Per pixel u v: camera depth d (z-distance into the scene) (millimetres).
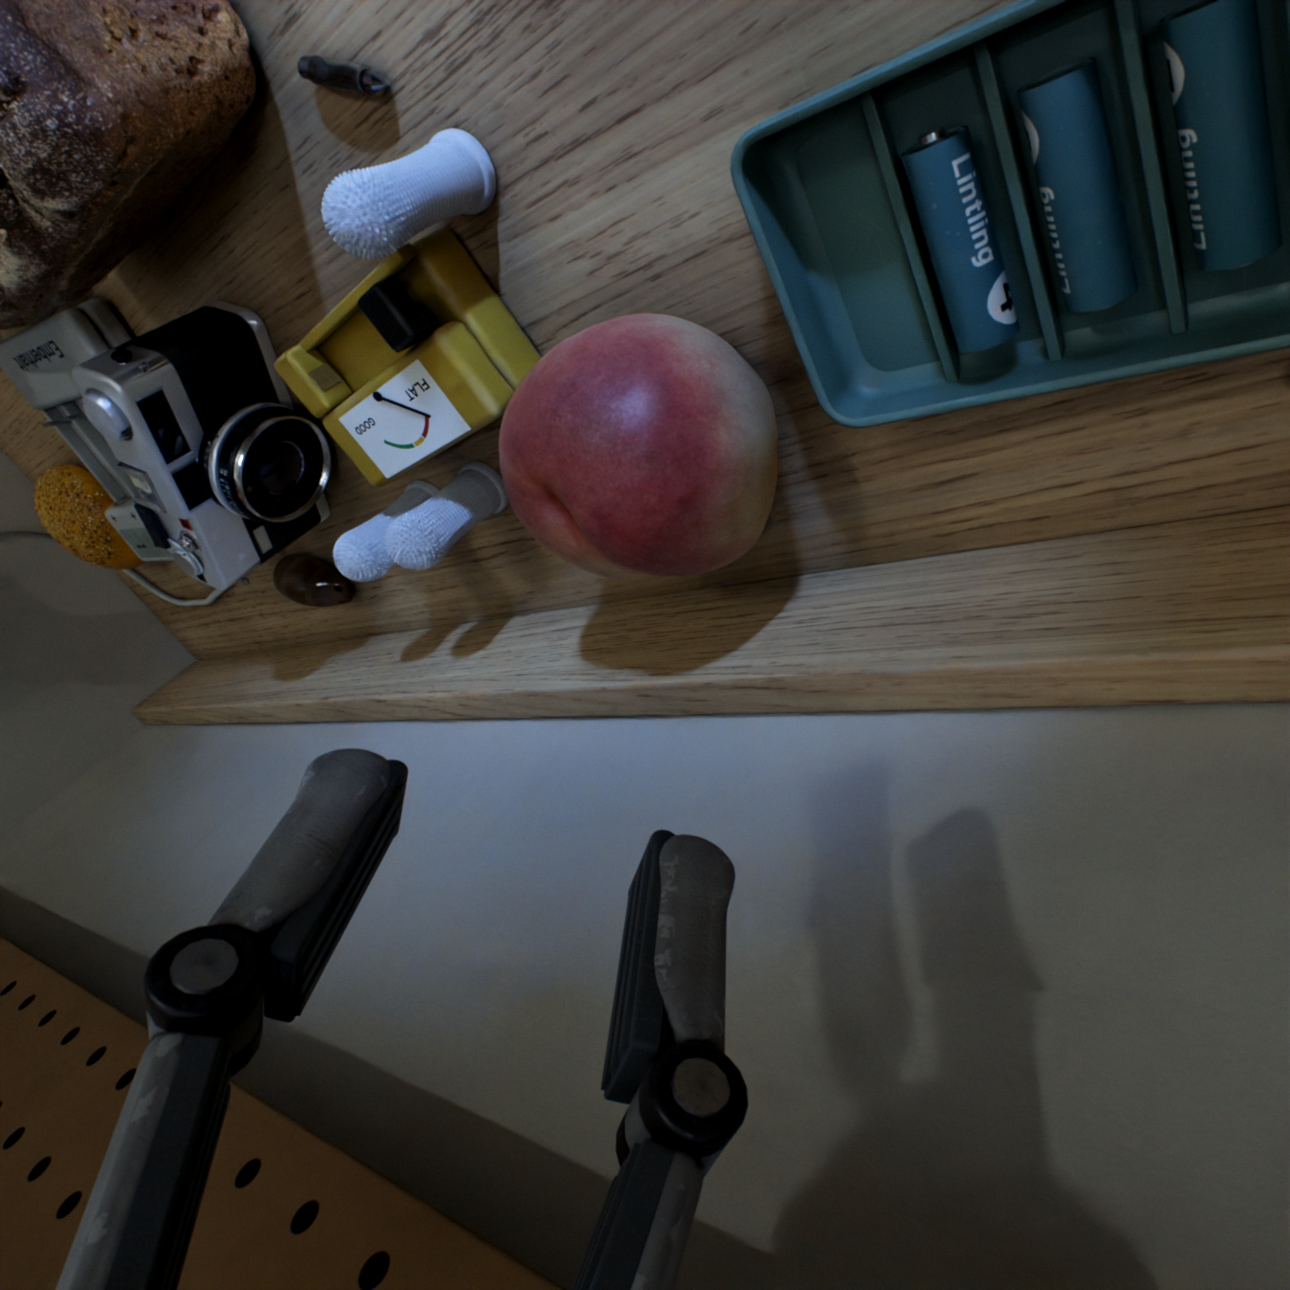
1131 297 205
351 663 487
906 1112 158
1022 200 199
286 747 477
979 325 212
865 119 209
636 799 280
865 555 297
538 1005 225
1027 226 202
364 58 270
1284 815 171
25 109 232
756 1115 172
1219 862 169
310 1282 160
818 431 275
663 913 122
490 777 339
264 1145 195
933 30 194
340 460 415
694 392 229
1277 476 218
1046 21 180
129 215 302
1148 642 203
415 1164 201
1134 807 189
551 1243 170
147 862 434
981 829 204
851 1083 168
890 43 200
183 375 353
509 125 260
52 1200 214
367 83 266
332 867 115
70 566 638
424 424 313
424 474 390
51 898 455
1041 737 219
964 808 212
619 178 254
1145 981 157
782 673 267
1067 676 214
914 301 230
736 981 201
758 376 251
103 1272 77
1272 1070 137
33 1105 253
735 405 235
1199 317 200
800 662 267
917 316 233
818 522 298
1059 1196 137
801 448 282
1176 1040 147
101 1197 82
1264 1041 141
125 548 560
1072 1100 147
